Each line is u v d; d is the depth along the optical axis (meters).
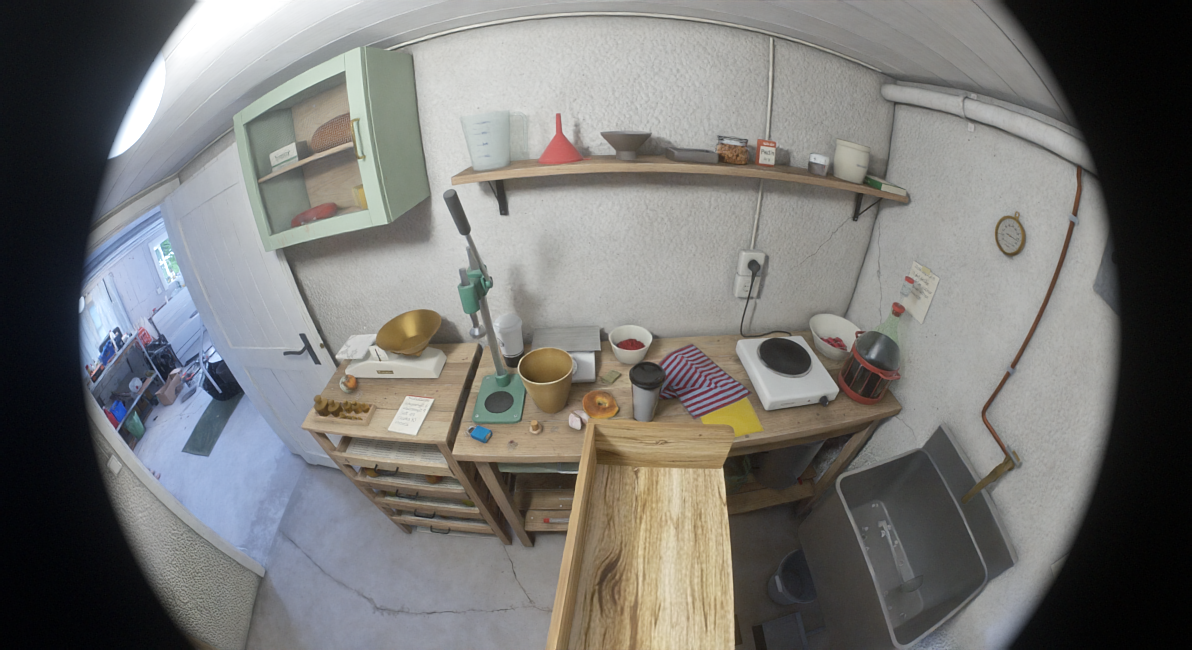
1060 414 0.256
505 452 0.862
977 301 0.574
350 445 1.035
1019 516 0.310
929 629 0.306
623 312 1.203
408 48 0.649
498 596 1.165
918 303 0.824
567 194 0.954
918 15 0.225
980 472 0.505
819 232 1.037
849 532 0.612
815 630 0.871
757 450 0.979
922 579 0.538
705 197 0.972
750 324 1.258
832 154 0.870
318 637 0.774
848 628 0.494
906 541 0.699
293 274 1.016
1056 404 0.275
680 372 1.099
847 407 0.920
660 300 1.177
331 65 0.449
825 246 1.066
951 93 0.474
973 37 0.170
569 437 0.904
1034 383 0.360
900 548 0.709
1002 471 0.364
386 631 0.924
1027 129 0.238
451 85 0.738
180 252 0.722
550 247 1.051
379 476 1.115
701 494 0.578
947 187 0.622
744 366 1.075
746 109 0.810
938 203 0.676
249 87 0.396
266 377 1.172
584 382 1.077
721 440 0.566
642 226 1.021
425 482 1.119
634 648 0.357
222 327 0.990
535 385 0.858
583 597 0.430
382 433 0.866
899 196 0.770
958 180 0.570
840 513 0.665
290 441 1.472
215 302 0.909
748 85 0.765
